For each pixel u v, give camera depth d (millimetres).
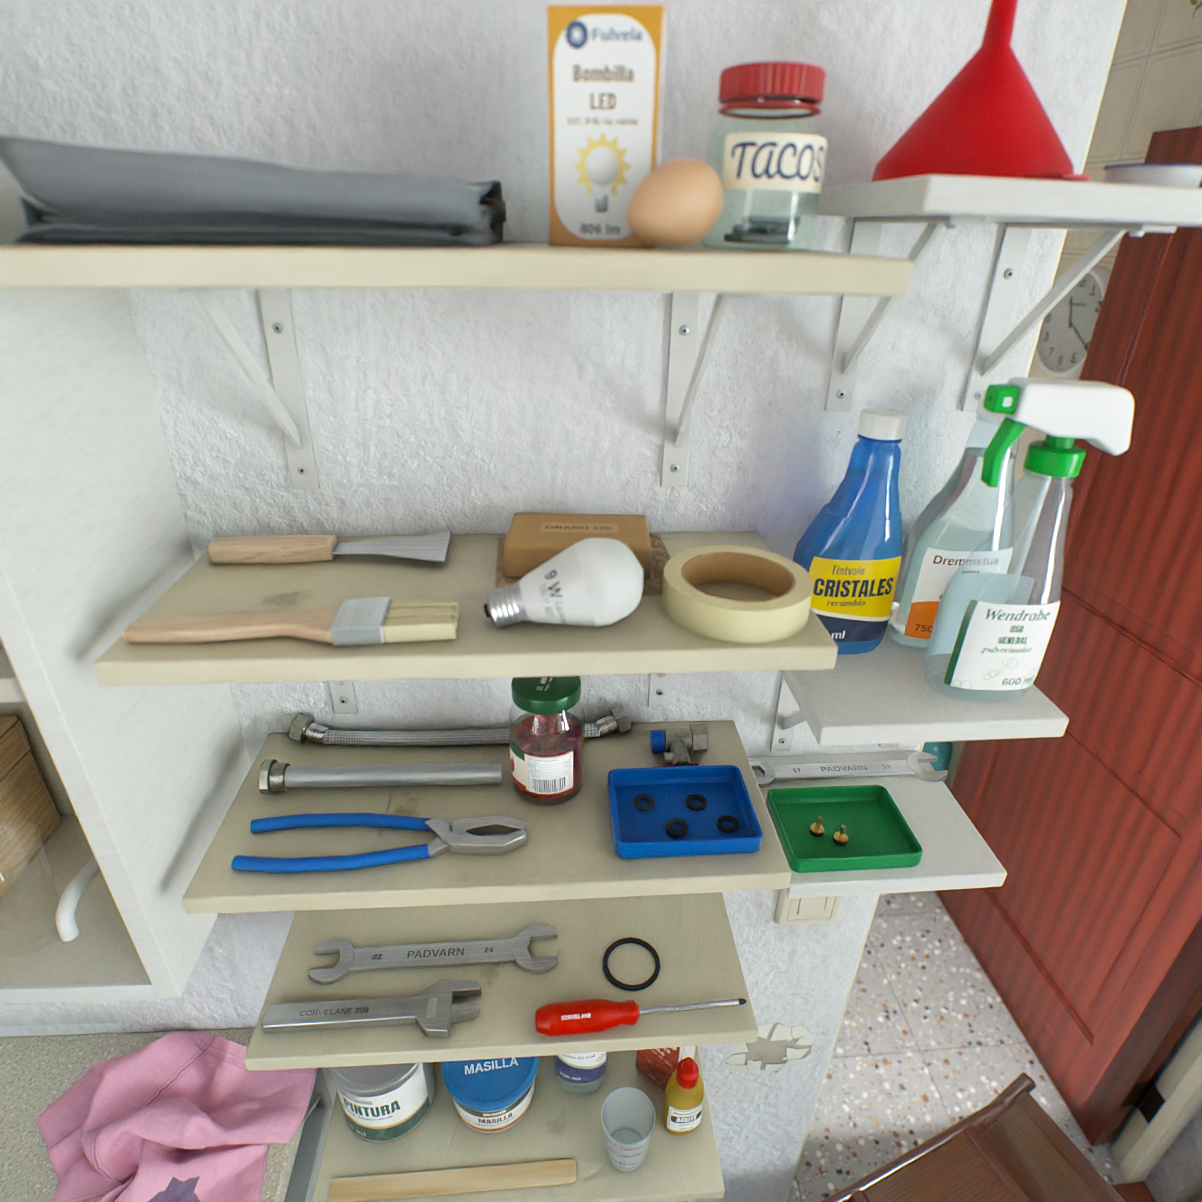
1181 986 1350
